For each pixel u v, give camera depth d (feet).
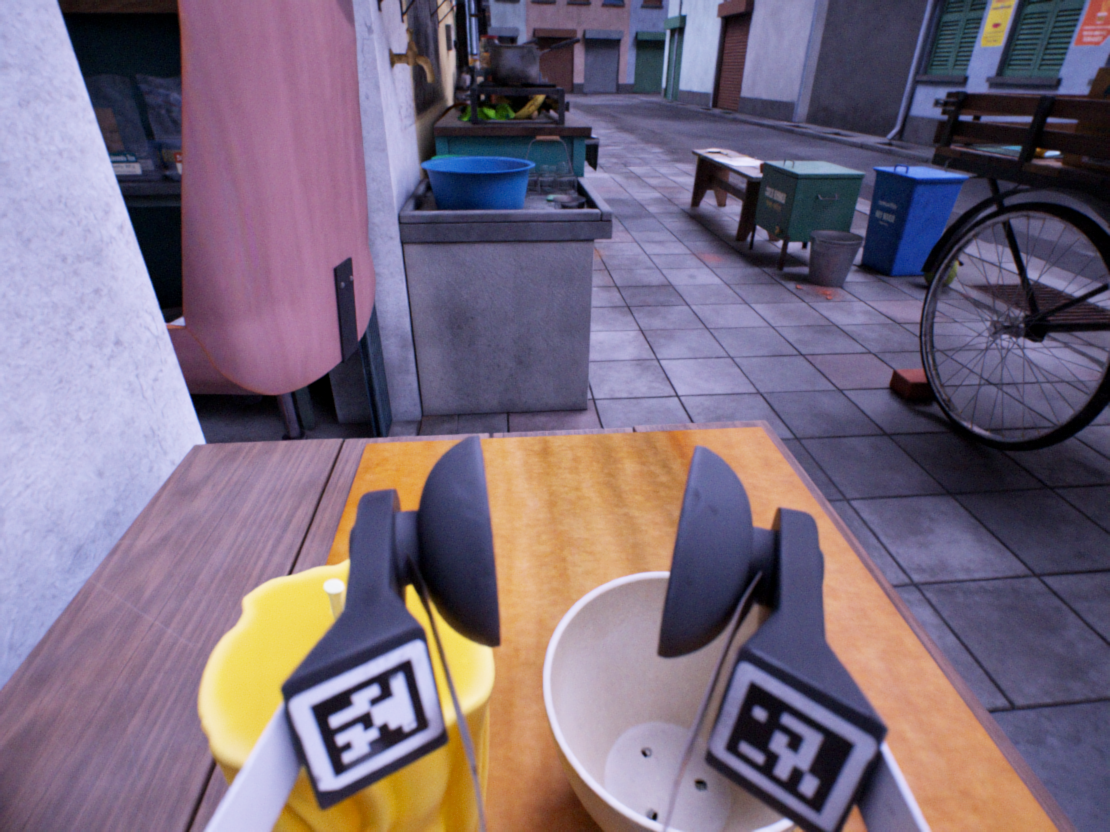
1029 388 7.036
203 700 0.436
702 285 10.283
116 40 5.387
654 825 0.534
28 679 0.916
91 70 5.483
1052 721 3.393
